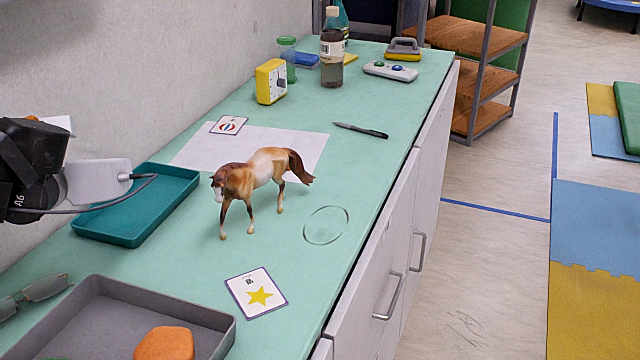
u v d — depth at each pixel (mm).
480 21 3182
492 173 2489
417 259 1611
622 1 4181
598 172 2498
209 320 720
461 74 2831
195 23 1187
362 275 857
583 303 1790
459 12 3214
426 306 1791
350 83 1448
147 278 815
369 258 890
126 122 1035
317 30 1877
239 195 845
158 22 1067
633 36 4165
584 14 4667
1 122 544
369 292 945
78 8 870
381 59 1601
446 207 2263
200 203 979
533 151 2662
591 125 2877
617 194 2329
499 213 2228
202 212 956
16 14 766
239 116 1279
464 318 1747
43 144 559
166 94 1138
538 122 2928
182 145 1160
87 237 891
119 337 715
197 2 1179
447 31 2737
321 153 1132
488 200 2307
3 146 521
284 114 1288
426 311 1772
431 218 1779
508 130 2849
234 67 1390
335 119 1266
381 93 1393
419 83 1449
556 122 2925
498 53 2532
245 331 729
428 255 2006
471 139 2676
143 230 873
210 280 811
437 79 1472
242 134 1202
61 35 848
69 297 732
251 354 697
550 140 2757
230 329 681
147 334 665
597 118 2948
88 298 765
